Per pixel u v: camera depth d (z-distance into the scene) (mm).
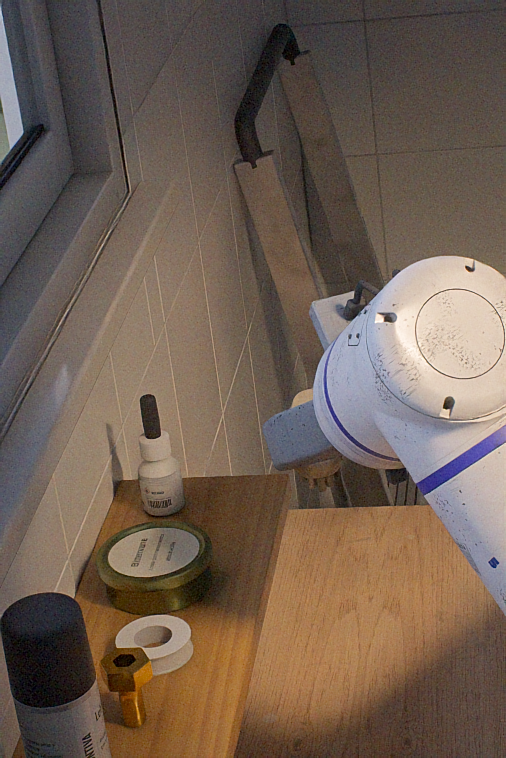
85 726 1020
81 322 1295
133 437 1503
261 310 2191
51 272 1306
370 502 2211
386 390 1022
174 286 1694
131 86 1556
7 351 1188
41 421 1158
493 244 2636
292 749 1573
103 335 1279
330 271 2690
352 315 1203
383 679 1649
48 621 997
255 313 2145
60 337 1275
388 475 1167
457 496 1033
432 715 1593
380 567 1822
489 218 2618
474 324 1022
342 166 2441
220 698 1165
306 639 1722
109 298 1329
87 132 1483
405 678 1647
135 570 1265
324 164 2443
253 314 2138
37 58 1411
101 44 1472
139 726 1149
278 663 1692
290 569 1838
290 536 1897
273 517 1366
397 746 1559
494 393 1015
